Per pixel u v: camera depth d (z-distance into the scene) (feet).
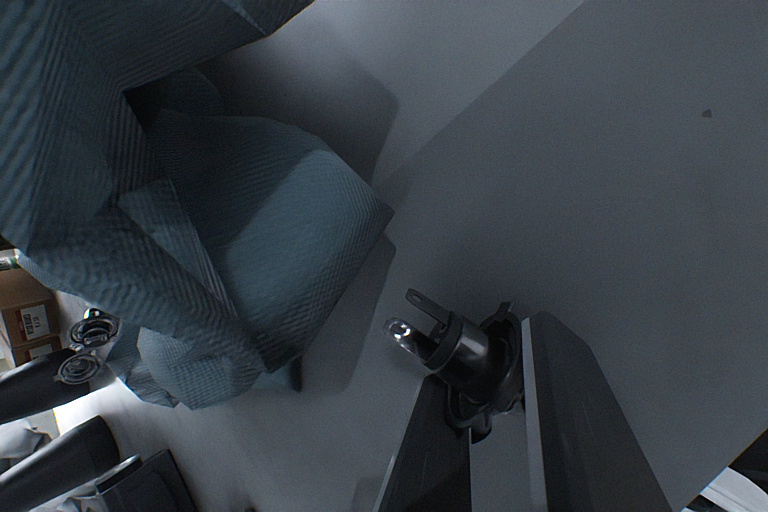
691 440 0.283
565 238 0.303
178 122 0.357
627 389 0.302
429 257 0.386
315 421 0.590
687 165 0.246
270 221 0.258
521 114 0.300
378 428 0.501
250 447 0.758
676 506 0.301
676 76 0.239
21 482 1.278
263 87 0.476
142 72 0.166
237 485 0.849
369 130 0.393
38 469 1.322
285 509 0.730
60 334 1.675
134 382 0.477
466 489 0.277
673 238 0.260
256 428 0.721
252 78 0.484
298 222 0.257
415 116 0.357
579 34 0.264
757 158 0.226
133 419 1.264
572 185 0.290
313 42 0.410
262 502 0.788
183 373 0.409
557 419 0.167
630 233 0.275
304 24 0.411
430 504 0.247
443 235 0.370
